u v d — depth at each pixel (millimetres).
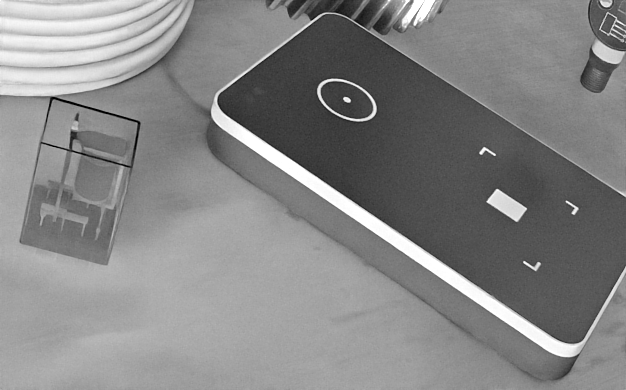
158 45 486
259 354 415
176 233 443
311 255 457
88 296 409
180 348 406
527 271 454
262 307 430
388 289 457
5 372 377
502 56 597
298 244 459
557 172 504
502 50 601
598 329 478
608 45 577
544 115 572
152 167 463
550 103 581
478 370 441
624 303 494
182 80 506
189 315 417
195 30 533
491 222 467
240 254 445
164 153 471
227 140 466
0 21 431
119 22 454
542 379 443
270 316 428
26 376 379
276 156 458
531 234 470
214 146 471
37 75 449
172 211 450
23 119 460
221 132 466
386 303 451
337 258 460
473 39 600
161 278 425
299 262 452
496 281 444
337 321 437
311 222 462
